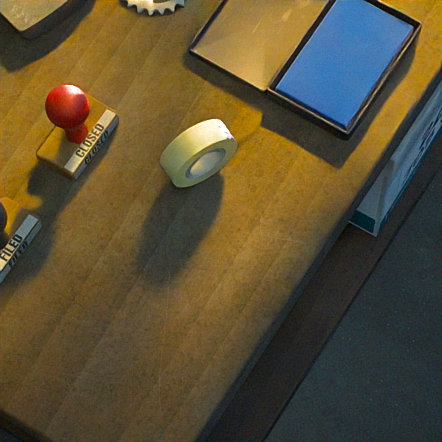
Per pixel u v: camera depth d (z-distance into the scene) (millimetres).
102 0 1036
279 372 1578
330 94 985
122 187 981
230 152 964
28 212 959
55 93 928
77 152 973
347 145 985
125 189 980
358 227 1637
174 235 966
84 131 970
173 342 938
